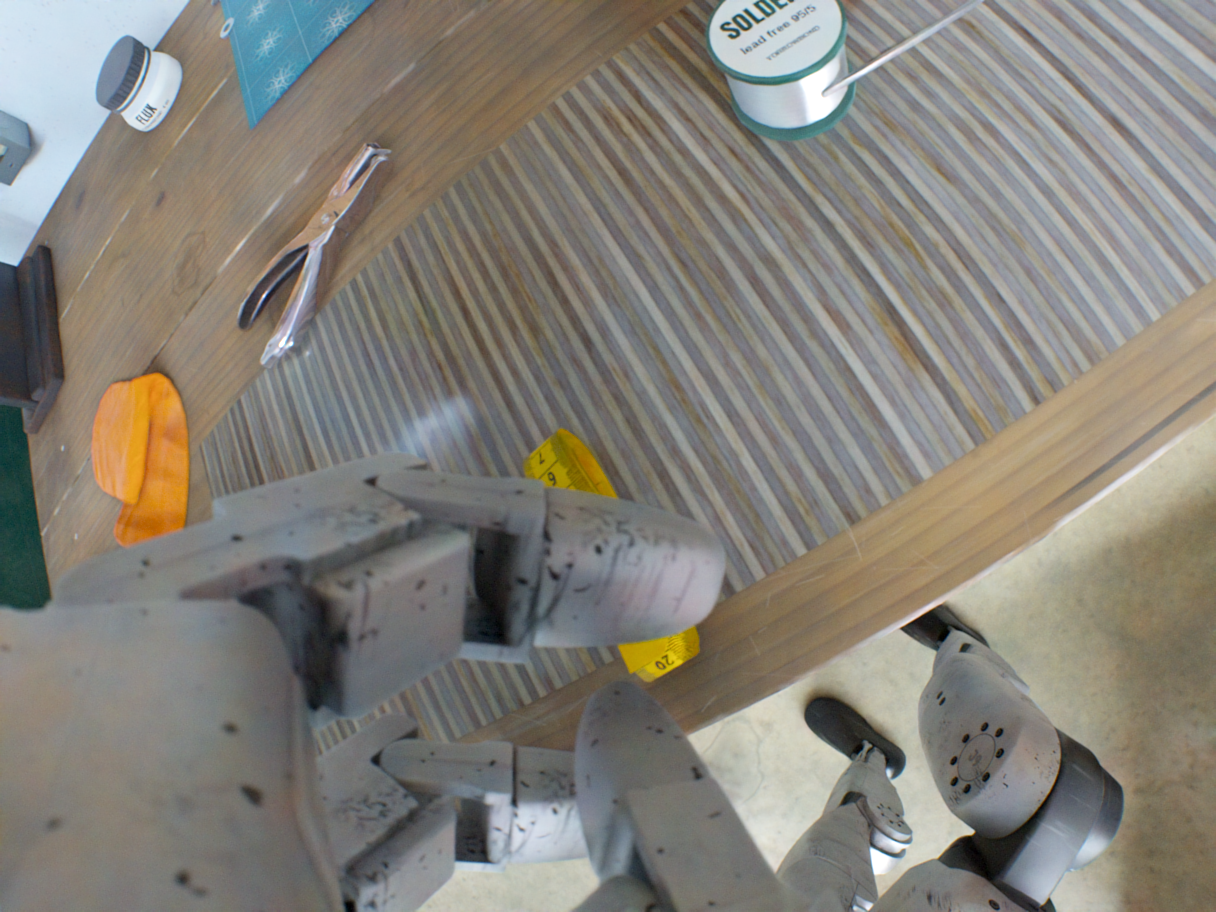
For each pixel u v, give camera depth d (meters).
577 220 0.265
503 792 0.108
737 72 0.200
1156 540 0.849
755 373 0.231
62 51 0.454
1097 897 0.815
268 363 0.320
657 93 0.256
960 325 0.204
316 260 0.311
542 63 0.284
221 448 0.350
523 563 0.092
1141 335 0.179
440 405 0.284
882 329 0.214
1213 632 0.795
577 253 0.264
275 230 0.352
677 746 0.090
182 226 0.405
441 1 0.319
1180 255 0.173
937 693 0.495
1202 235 0.170
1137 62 0.180
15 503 0.535
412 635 0.079
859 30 0.223
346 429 0.307
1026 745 0.348
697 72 0.250
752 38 0.198
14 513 0.529
